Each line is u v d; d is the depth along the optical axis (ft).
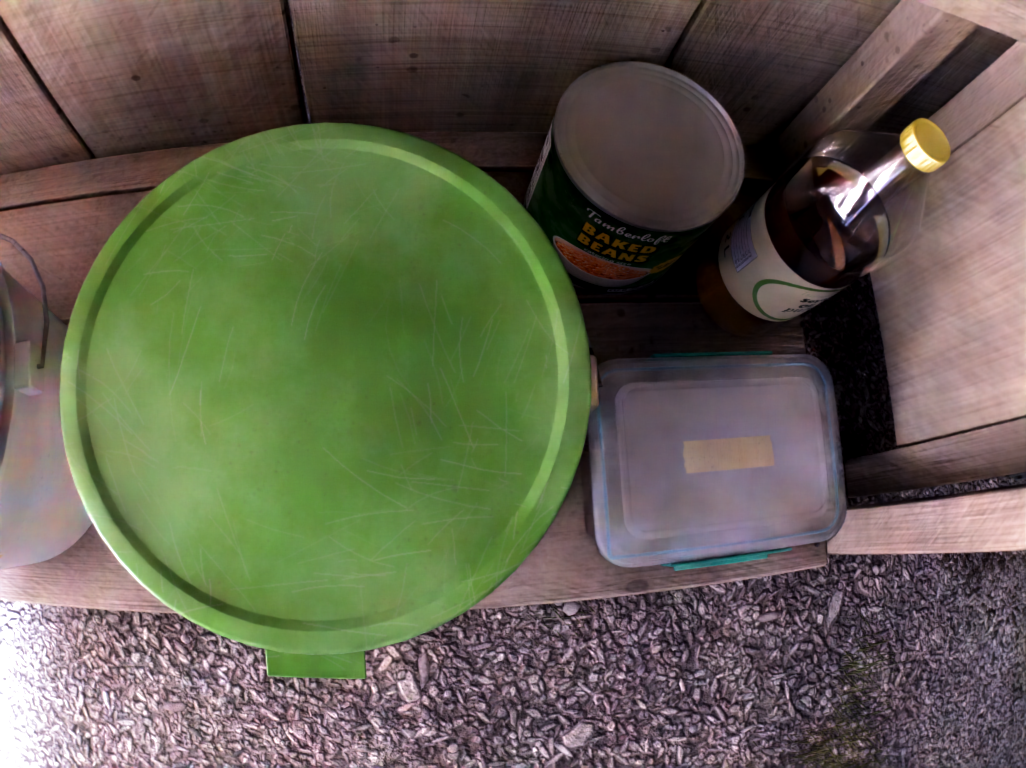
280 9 1.615
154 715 2.032
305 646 1.084
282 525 1.127
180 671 2.083
